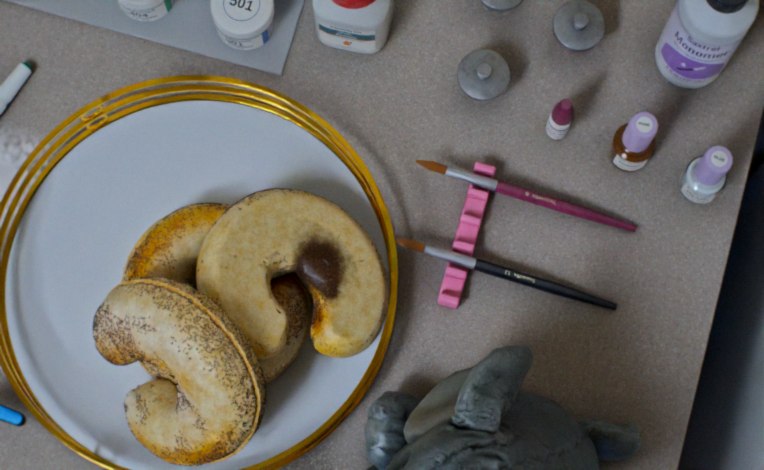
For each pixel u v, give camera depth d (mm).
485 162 1207
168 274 1139
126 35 1228
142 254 1145
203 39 1224
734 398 1335
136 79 1221
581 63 1224
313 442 1132
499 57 1193
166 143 1205
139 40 1228
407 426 1028
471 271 1188
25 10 1233
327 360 1169
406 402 1117
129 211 1194
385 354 1175
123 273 1163
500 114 1215
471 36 1229
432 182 1203
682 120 1214
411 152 1208
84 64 1223
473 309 1182
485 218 1197
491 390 979
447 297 1163
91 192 1197
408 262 1190
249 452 1155
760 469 1141
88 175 1200
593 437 1133
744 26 1104
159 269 1139
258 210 1122
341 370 1168
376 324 1129
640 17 1232
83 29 1229
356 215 1193
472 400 975
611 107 1216
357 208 1194
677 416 1165
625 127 1181
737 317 1426
